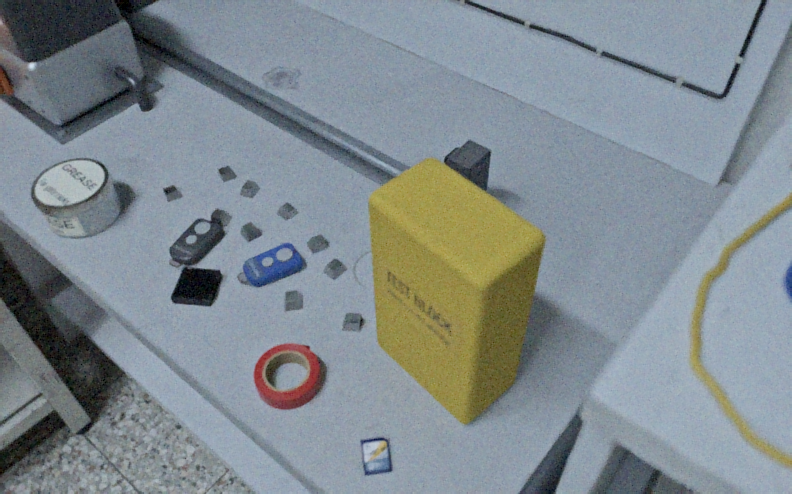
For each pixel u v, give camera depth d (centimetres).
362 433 58.1
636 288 68.0
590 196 77.0
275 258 70.1
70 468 114.5
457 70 93.6
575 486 43.0
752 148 75.1
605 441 37.6
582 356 62.8
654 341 34.1
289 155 82.9
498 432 57.9
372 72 94.4
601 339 64.0
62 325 128.4
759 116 72.5
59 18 79.6
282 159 82.4
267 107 89.0
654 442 31.1
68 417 113.1
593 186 78.1
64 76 83.0
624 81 77.3
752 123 73.4
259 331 65.5
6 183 80.5
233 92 91.4
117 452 116.2
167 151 83.9
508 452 56.7
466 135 84.7
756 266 37.2
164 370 108.5
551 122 86.1
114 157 83.3
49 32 79.5
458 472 55.6
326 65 95.8
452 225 46.7
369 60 96.4
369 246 72.6
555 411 59.1
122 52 87.7
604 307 66.5
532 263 46.7
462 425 58.4
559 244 72.2
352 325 64.8
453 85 91.9
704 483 30.5
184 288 67.9
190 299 66.9
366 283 69.2
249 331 65.5
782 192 41.0
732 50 67.2
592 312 66.1
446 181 49.7
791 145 43.9
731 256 37.7
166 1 109.1
